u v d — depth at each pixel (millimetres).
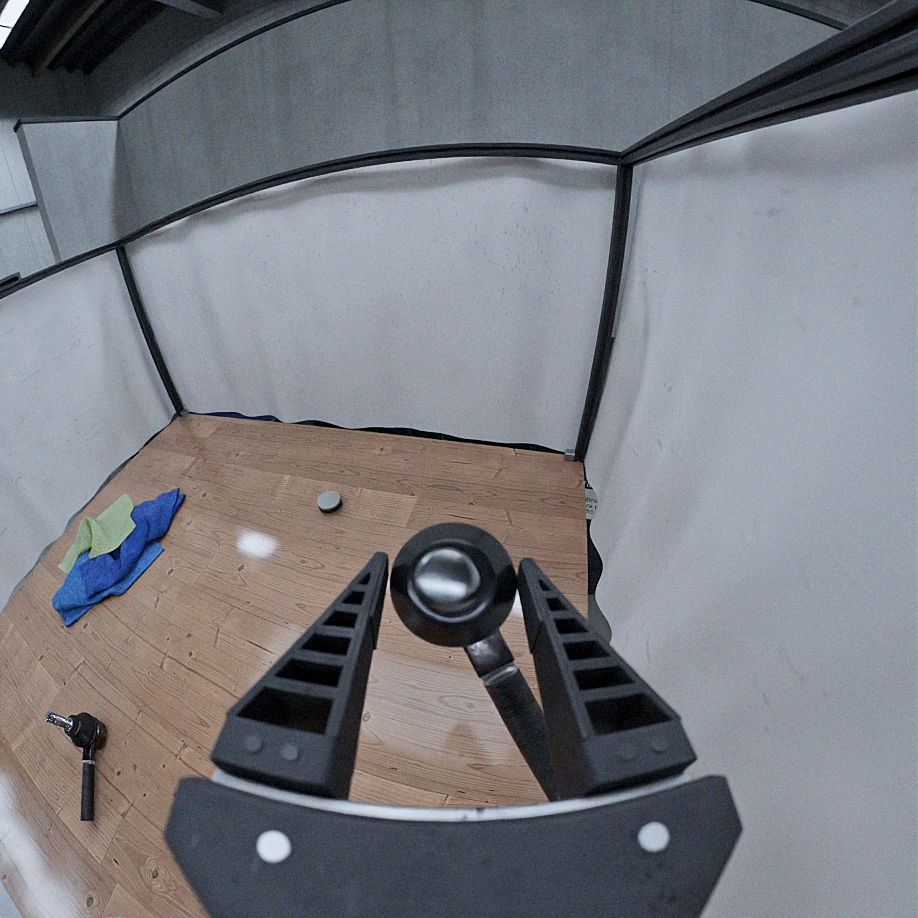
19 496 434
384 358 702
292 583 506
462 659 420
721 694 151
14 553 416
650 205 340
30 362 433
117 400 698
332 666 84
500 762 317
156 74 2083
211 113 926
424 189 477
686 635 195
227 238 571
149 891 139
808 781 69
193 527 586
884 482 71
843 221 79
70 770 212
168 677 363
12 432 417
